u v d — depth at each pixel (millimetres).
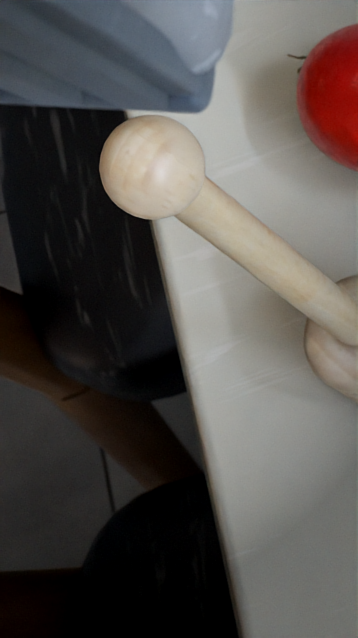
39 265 646
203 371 269
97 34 54
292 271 195
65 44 55
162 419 781
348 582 240
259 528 253
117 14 55
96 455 1104
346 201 266
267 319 266
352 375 226
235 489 258
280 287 198
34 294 645
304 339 234
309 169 272
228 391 265
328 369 229
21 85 66
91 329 622
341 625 238
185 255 280
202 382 269
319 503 248
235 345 268
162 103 70
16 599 558
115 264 620
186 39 64
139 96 67
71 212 641
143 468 790
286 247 193
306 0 284
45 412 1140
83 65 58
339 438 251
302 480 252
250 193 277
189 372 271
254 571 250
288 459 254
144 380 620
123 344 613
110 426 726
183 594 552
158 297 606
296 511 250
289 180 273
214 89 289
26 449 1138
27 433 1142
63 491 1108
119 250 621
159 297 606
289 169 274
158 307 606
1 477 1140
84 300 625
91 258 628
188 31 64
